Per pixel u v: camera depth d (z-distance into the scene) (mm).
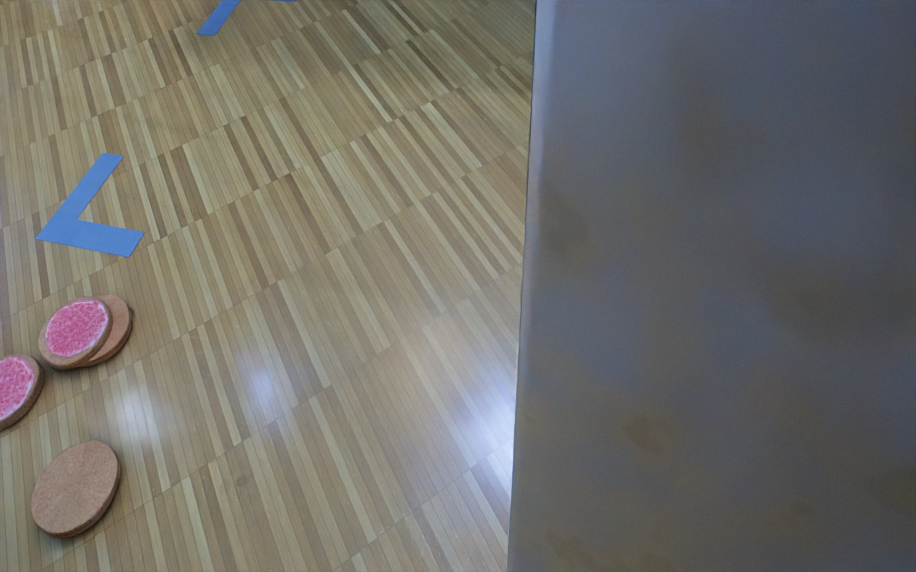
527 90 965
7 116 1014
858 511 104
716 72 76
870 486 100
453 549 565
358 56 1051
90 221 853
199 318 741
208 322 736
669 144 86
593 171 97
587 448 144
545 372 136
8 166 936
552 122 96
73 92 1044
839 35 66
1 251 829
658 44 79
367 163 886
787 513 115
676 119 83
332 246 796
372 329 715
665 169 89
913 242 74
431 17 1110
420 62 1028
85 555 582
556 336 126
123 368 705
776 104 74
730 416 110
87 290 778
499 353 686
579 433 142
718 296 96
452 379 670
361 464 619
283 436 643
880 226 75
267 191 865
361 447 630
